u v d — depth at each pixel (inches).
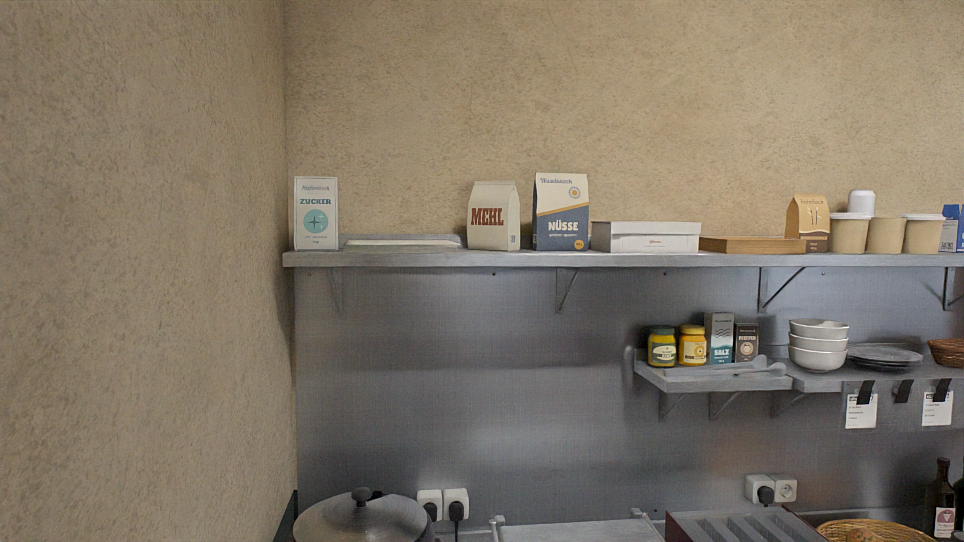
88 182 22.68
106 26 24.06
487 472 66.28
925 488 73.67
